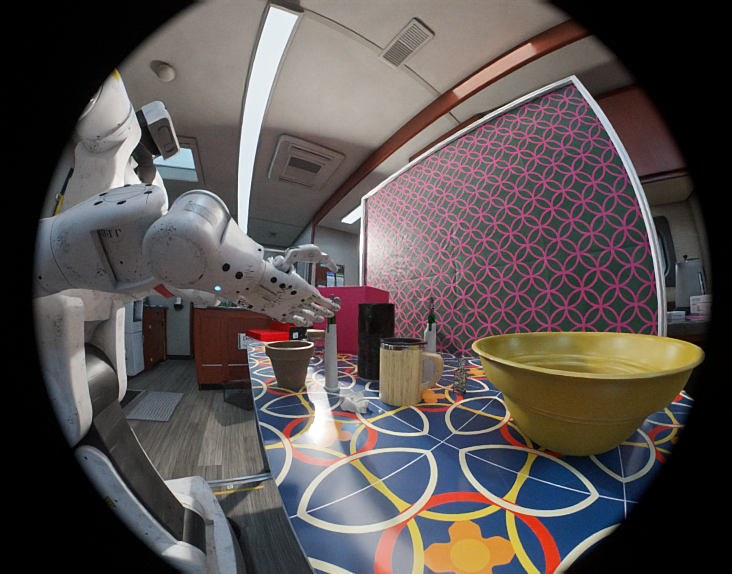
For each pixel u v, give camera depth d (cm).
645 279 23.6
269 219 243.4
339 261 255.3
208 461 71.7
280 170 142.7
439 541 7.7
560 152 40.3
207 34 28.4
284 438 21.6
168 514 13.6
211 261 14.5
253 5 23.8
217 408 134.3
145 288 13.0
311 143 118.9
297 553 34.6
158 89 42.1
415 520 10.1
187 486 29.6
